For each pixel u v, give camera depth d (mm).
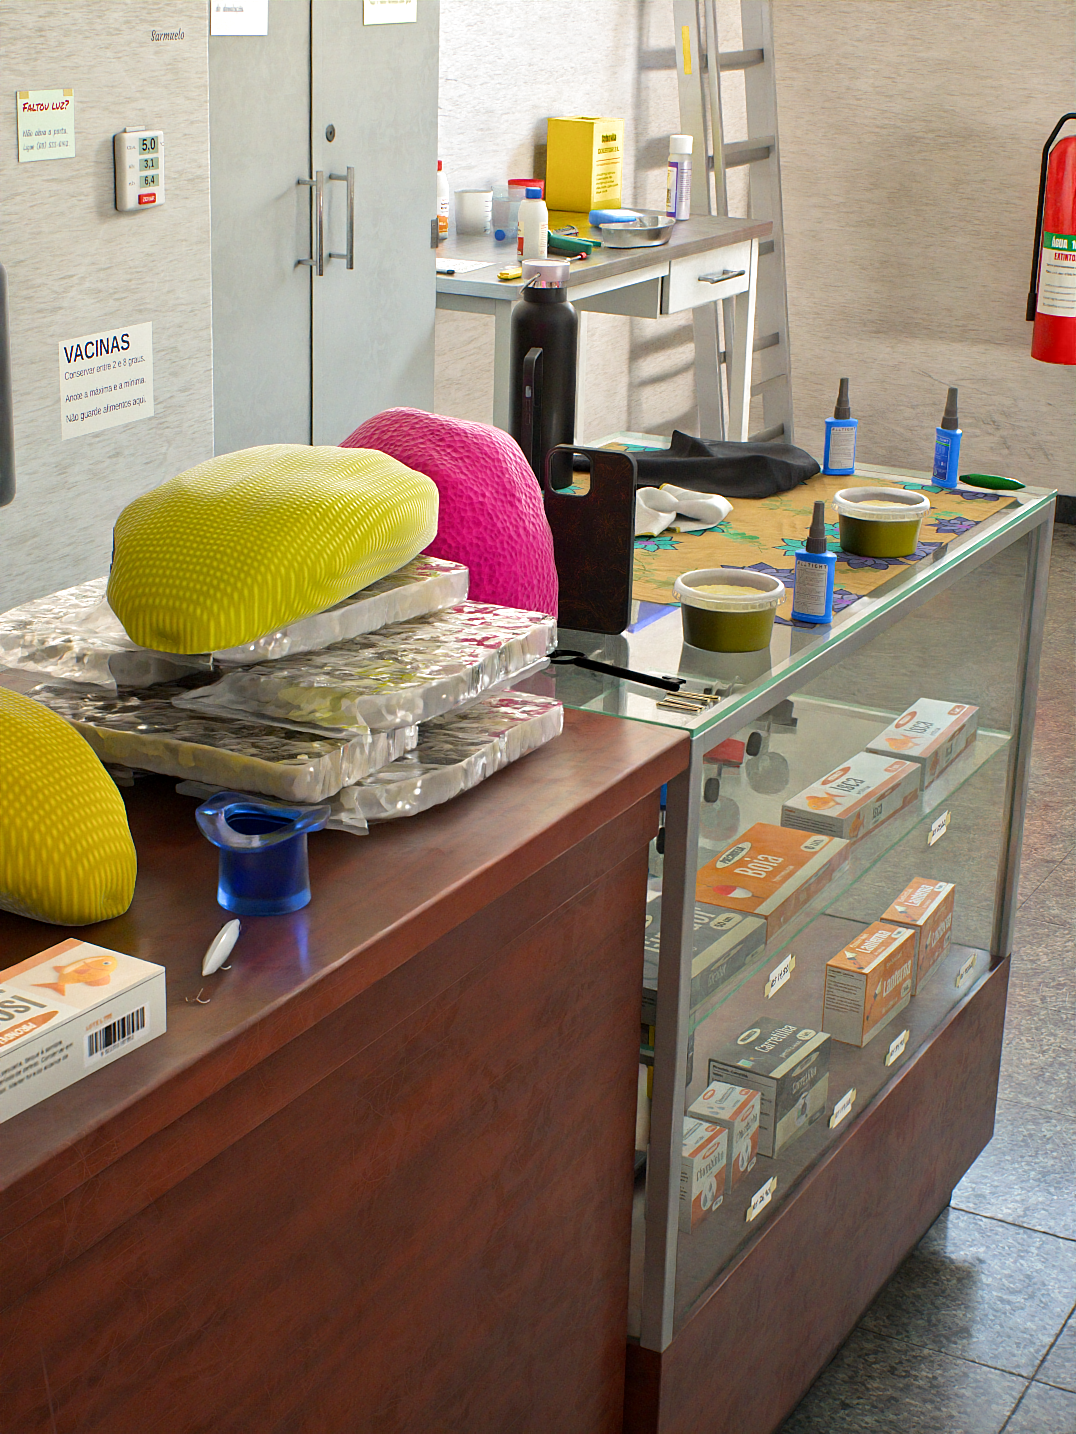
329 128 3980
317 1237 1576
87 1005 1320
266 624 1643
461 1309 1791
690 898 1971
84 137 3123
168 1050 1360
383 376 4271
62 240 3120
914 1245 2921
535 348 2568
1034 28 6127
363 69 4043
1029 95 6178
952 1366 2692
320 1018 1470
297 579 1646
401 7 4110
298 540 1658
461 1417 1824
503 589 2039
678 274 5086
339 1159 1584
